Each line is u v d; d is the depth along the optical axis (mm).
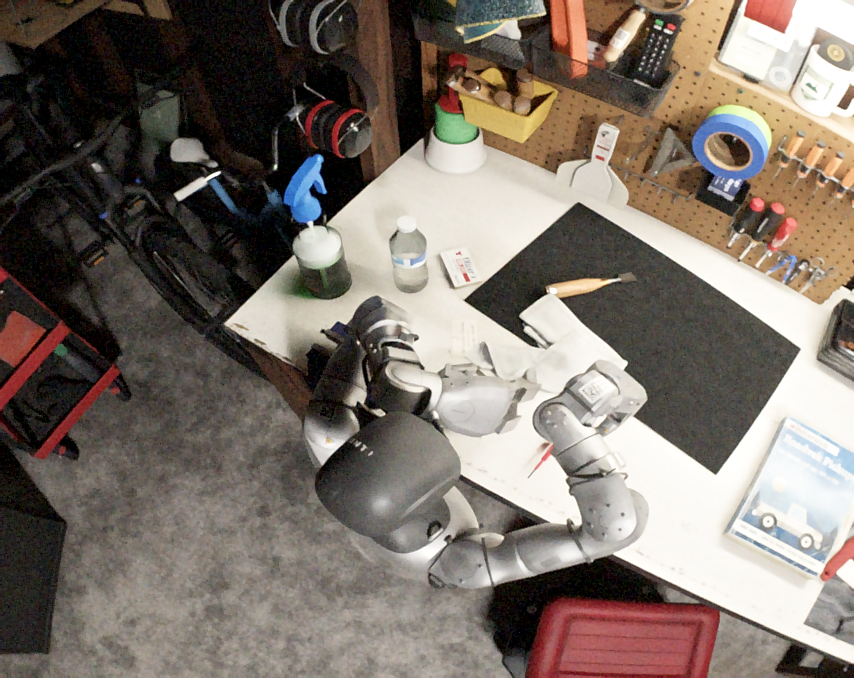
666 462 963
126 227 2390
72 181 1851
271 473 1870
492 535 726
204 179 1524
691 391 1020
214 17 1717
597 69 825
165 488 1845
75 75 2695
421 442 581
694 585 854
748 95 818
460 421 717
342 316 1118
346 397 801
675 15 749
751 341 1064
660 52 811
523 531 675
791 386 1019
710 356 1052
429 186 1267
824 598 811
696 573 864
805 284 1085
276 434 1935
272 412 1973
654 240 1187
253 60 1843
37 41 1329
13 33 1386
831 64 694
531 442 992
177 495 1834
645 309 1104
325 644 1596
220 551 1743
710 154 890
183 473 1871
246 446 1916
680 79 870
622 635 1208
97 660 1534
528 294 1126
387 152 1253
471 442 996
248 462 1889
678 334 1076
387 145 1234
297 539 1764
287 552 1743
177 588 1678
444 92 1240
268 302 1138
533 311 1098
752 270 1148
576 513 929
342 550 1746
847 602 800
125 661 1541
